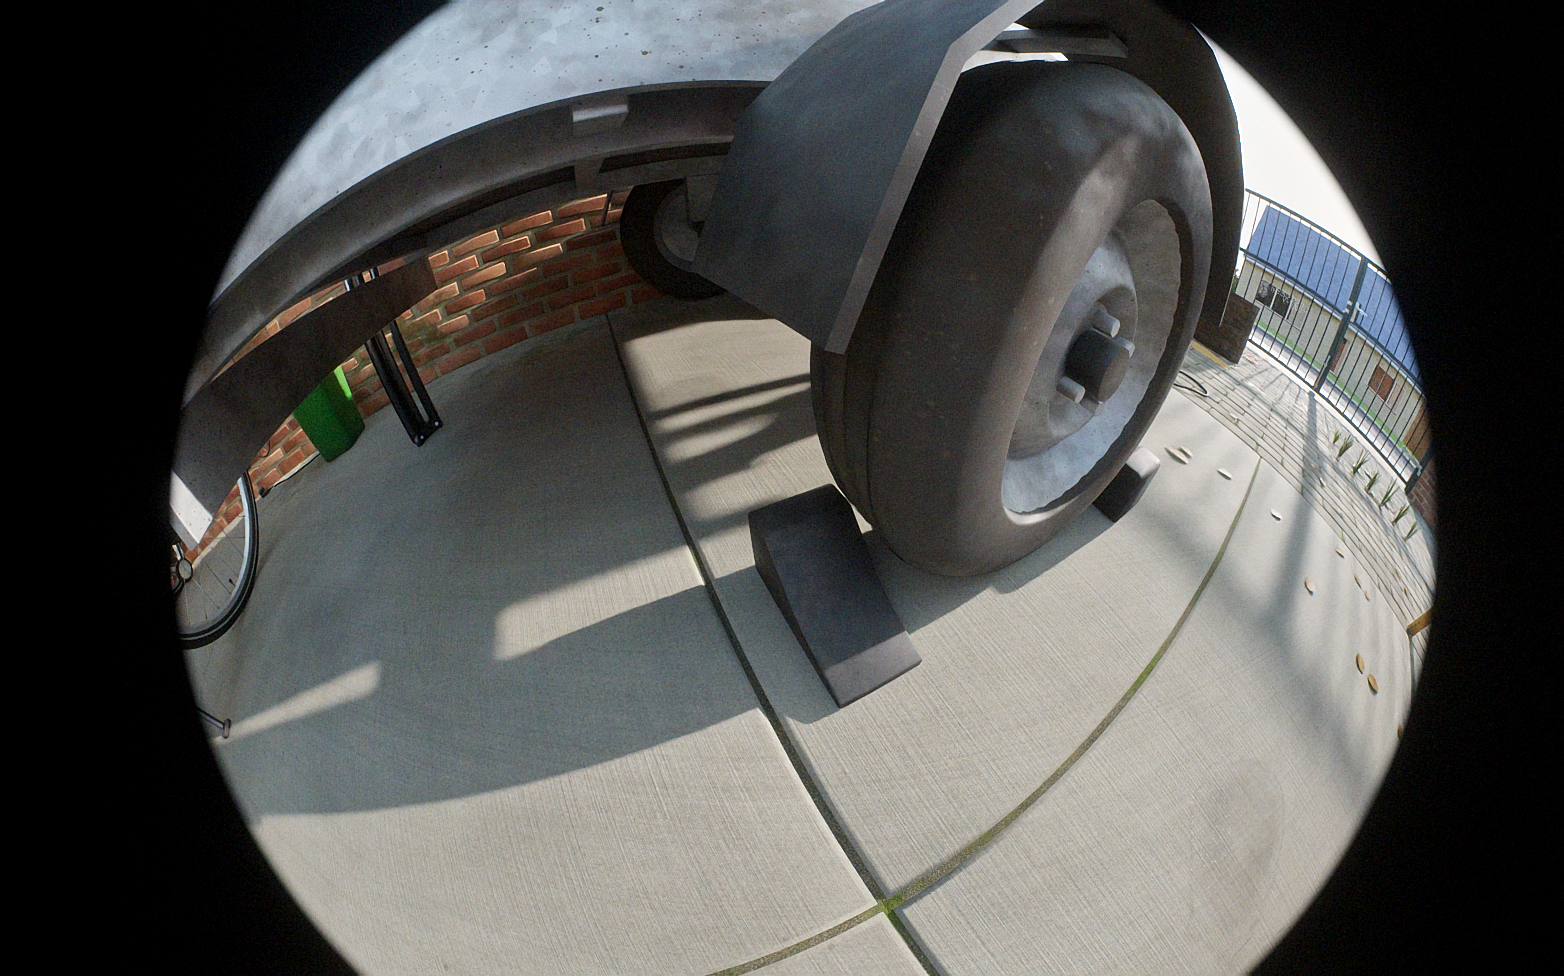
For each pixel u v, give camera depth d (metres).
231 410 0.118
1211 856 0.190
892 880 0.255
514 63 0.090
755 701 0.378
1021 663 0.393
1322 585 0.398
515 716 0.345
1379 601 0.317
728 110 0.231
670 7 0.102
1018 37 0.149
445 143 0.110
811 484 0.592
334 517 0.567
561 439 0.699
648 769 0.324
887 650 0.392
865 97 0.088
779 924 0.230
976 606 0.447
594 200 0.989
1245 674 0.329
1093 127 0.103
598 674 0.389
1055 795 0.290
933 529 0.279
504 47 0.077
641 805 0.299
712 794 0.312
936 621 0.435
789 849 0.279
